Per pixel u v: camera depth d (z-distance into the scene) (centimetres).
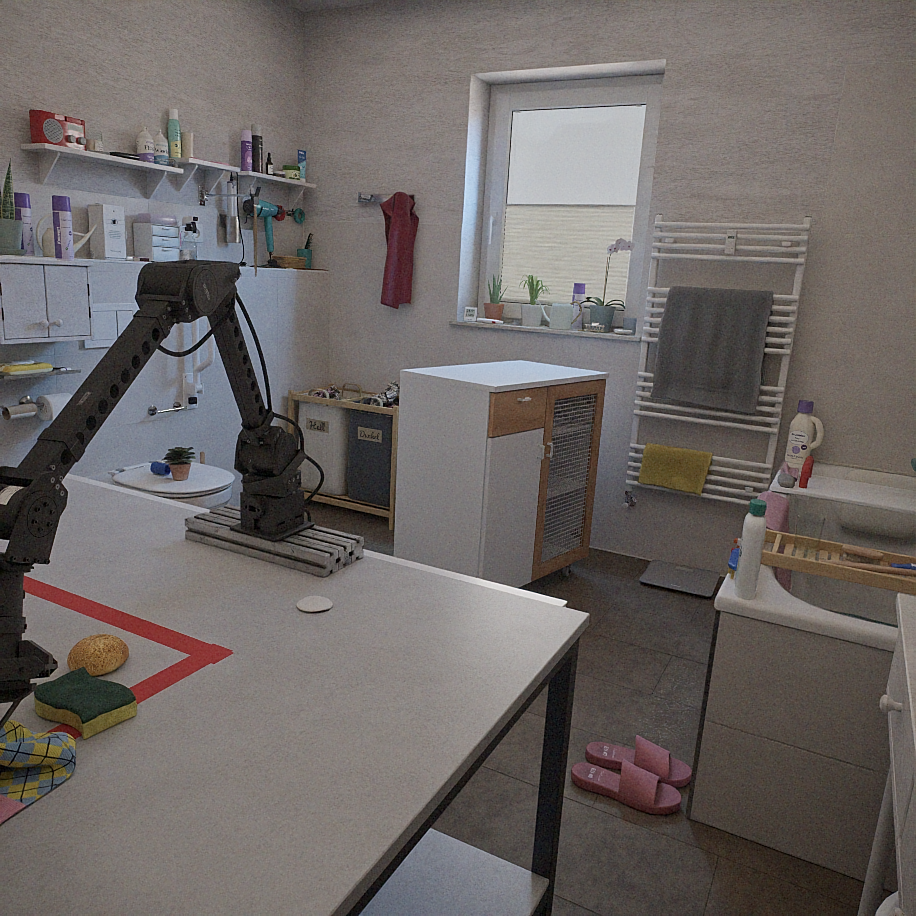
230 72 348.1
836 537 290.1
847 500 246.3
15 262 239.8
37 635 106.1
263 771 80.4
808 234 289.0
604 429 349.3
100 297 285.3
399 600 124.0
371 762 82.8
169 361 318.9
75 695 87.8
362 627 113.9
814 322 300.5
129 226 312.7
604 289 349.0
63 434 83.6
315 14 381.3
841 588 280.0
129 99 304.6
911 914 76.6
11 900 62.7
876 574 177.2
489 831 173.6
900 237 281.9
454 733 88.9
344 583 129.4
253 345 362.0
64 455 85.8
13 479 80.2
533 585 314.2
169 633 108.7
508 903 125.5
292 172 380.8
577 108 351.8
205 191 342.9
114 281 289.6
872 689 156.6
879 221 284.0
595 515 359.1
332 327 410.6
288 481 136.4
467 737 88.3
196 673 98.7
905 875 83.5
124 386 92.4
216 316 114.9
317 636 110.4
